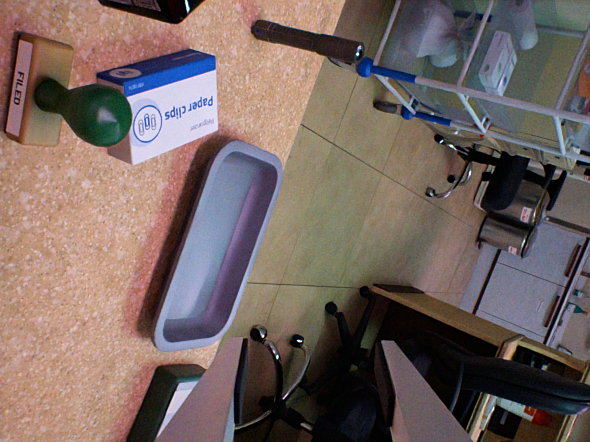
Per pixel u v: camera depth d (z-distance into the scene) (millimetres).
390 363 200
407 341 2716
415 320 3593
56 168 324
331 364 3155
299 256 2368
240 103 439
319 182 2286
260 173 483
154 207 400
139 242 400
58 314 362
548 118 2502
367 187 2713
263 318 2293
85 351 394
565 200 5050
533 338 5327
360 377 2095
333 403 2085
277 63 461
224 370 192
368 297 3083
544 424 3320
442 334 3512
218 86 412
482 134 2286
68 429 407
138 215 390
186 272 453
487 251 5596
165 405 457
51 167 321
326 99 2105
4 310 328
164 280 428
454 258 4763
